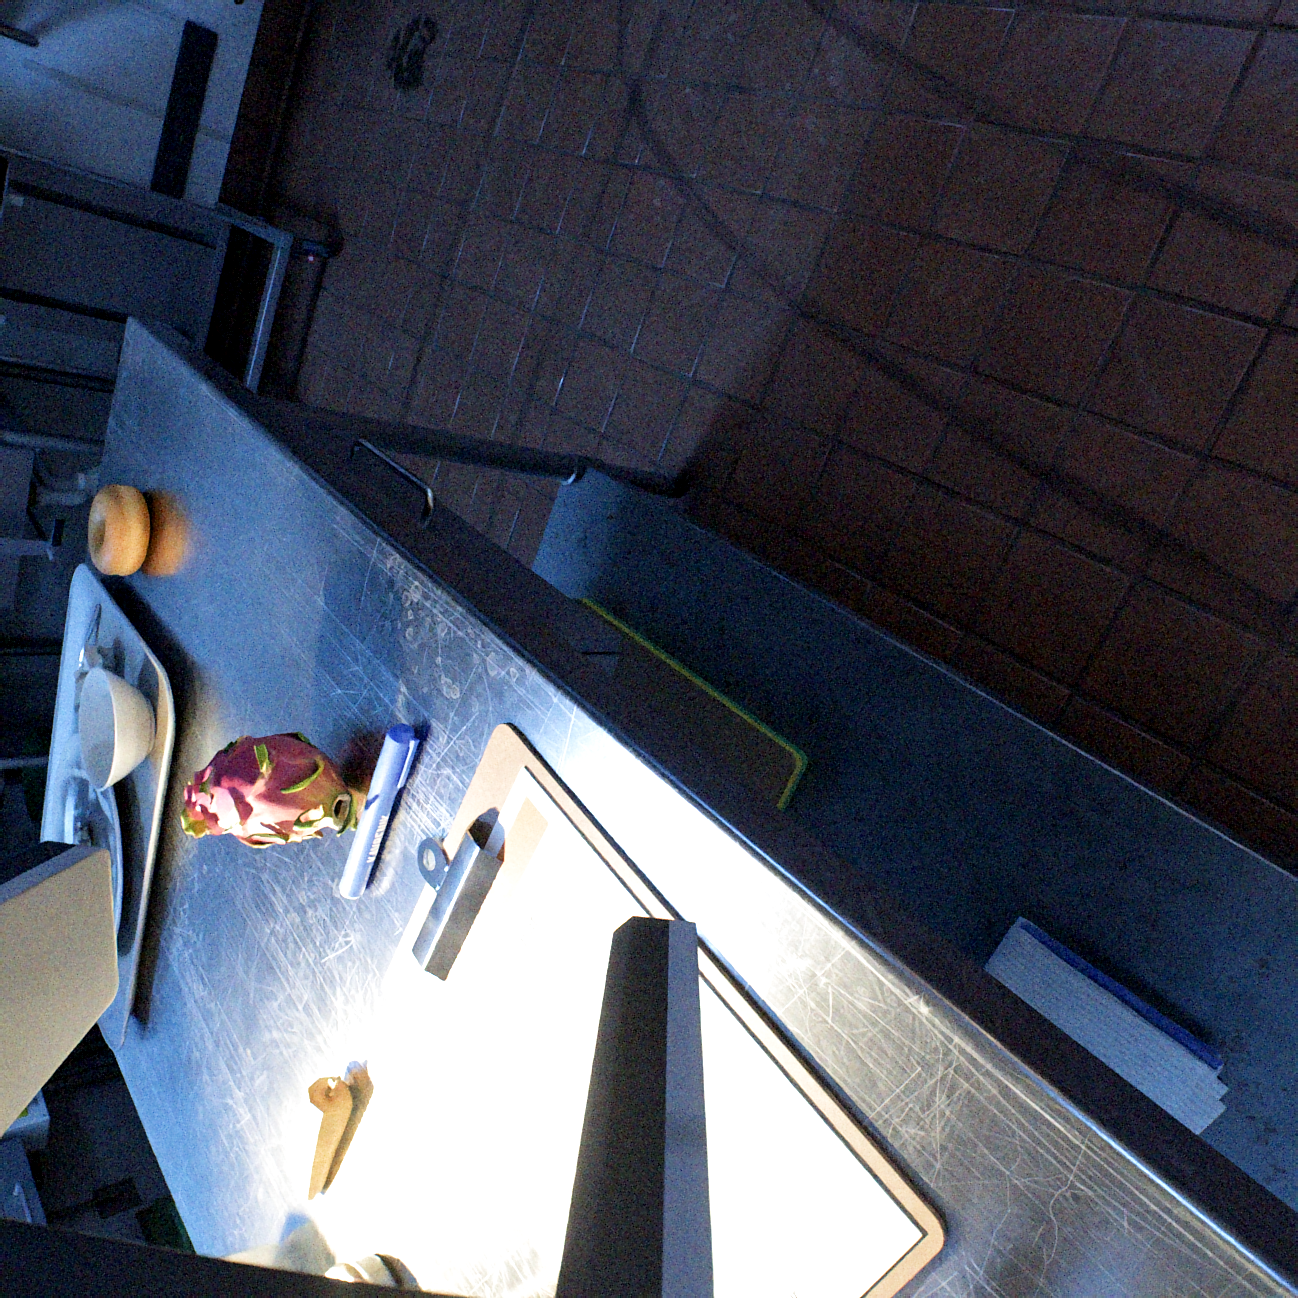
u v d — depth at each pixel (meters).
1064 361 1.150
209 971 0.784
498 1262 0.503
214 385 0.794
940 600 1.265
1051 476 1.162
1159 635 1.072
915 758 1.017
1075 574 1.140
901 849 1.027
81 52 2.308
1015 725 0.941
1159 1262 0.273
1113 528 1.110
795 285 1.434
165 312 2.620
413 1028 0.553
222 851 0.763
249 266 2.840
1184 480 1.055
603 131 1.737
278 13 2.561
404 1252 0.570
